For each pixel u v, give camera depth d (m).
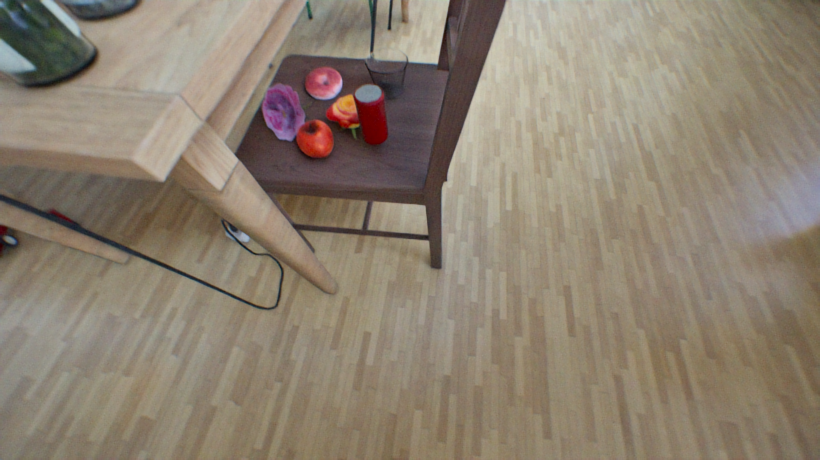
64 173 1.170
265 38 0.434
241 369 0.818
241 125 1.273
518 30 1.558
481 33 0.284
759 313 0.853
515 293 0.899
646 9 1.622
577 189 1.073
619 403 0.758
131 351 0.848
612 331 0.840
